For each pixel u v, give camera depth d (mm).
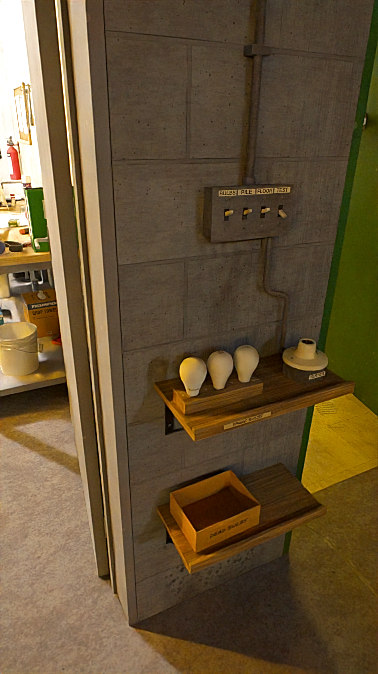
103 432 1210
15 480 2002
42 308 2879
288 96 915
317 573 1609
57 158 958
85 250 988
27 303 2835
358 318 2543
